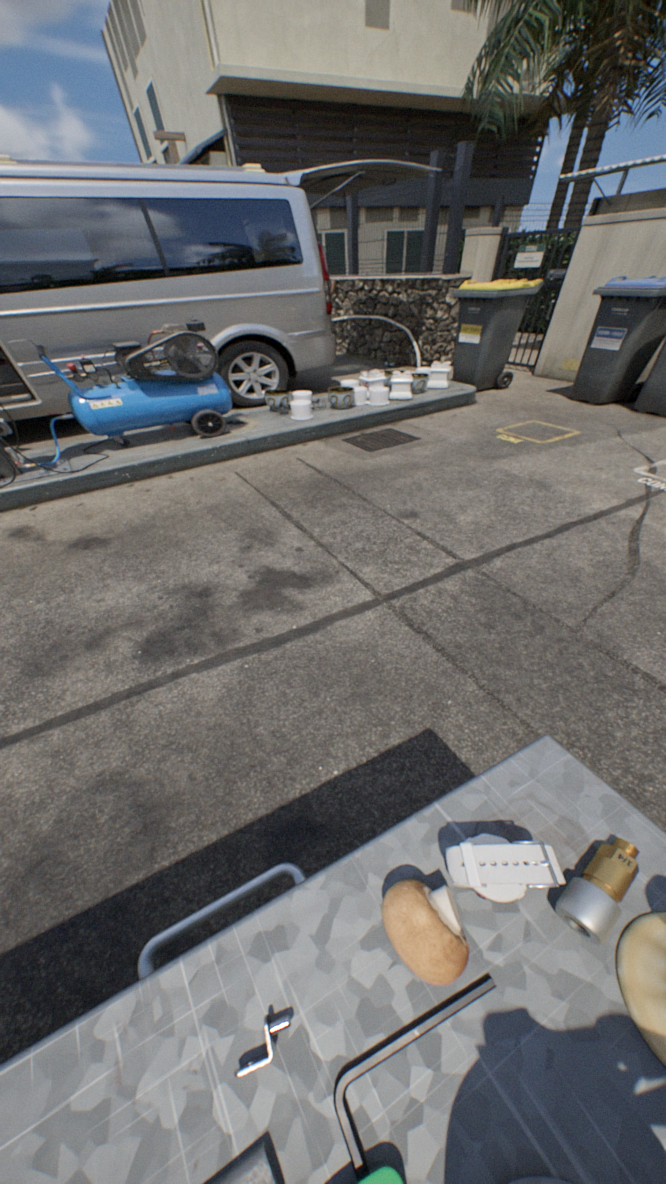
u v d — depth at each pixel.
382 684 1.255
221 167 2.931
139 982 0.224
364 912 0.244
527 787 0.297
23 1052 0.206
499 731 1.114
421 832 0.276
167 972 0.226
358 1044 0.202
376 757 1.071
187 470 2.687
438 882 0.254
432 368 3.487
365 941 0.233
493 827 0.277
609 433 2.900
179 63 7.741
